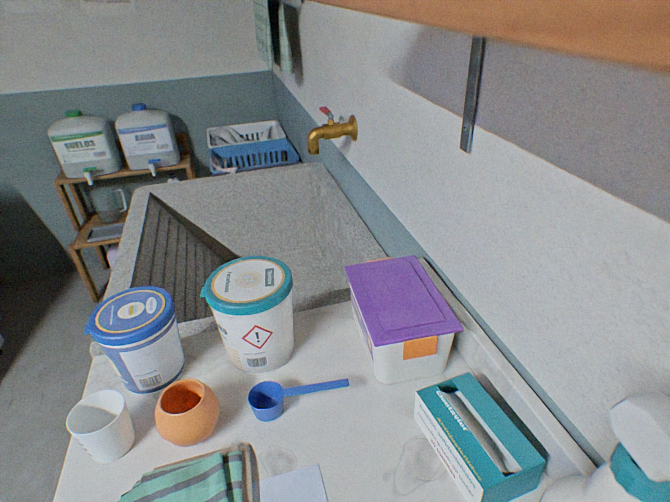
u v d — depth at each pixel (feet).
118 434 1.665
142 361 1.847
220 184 4.348
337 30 3.286
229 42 6.826
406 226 2.645
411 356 1.809
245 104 7.357
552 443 1.513
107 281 7.741
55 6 6.066
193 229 4.520
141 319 1.827
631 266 1.156
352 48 3.023
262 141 6.604
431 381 1.959
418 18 0.592
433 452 1.678
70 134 6.308
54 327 6.780
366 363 2.066
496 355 1.813
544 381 1.608
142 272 3.217
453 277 2.160
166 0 6.349
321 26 3.707
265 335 1.897
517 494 1.515
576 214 1.305
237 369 2.074
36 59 6.313
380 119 2.743
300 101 5.268
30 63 6.319
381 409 1.848
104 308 1.901
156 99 6.965
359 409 1.853
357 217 3.556
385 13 0.694
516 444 1.516
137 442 1.779
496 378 1.795
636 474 0.847
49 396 5.660
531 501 1.516
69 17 6.166
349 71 3.182
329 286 4.404
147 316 1.841
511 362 1.794
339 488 1.580
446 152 1.997
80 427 1.708
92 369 2.125
